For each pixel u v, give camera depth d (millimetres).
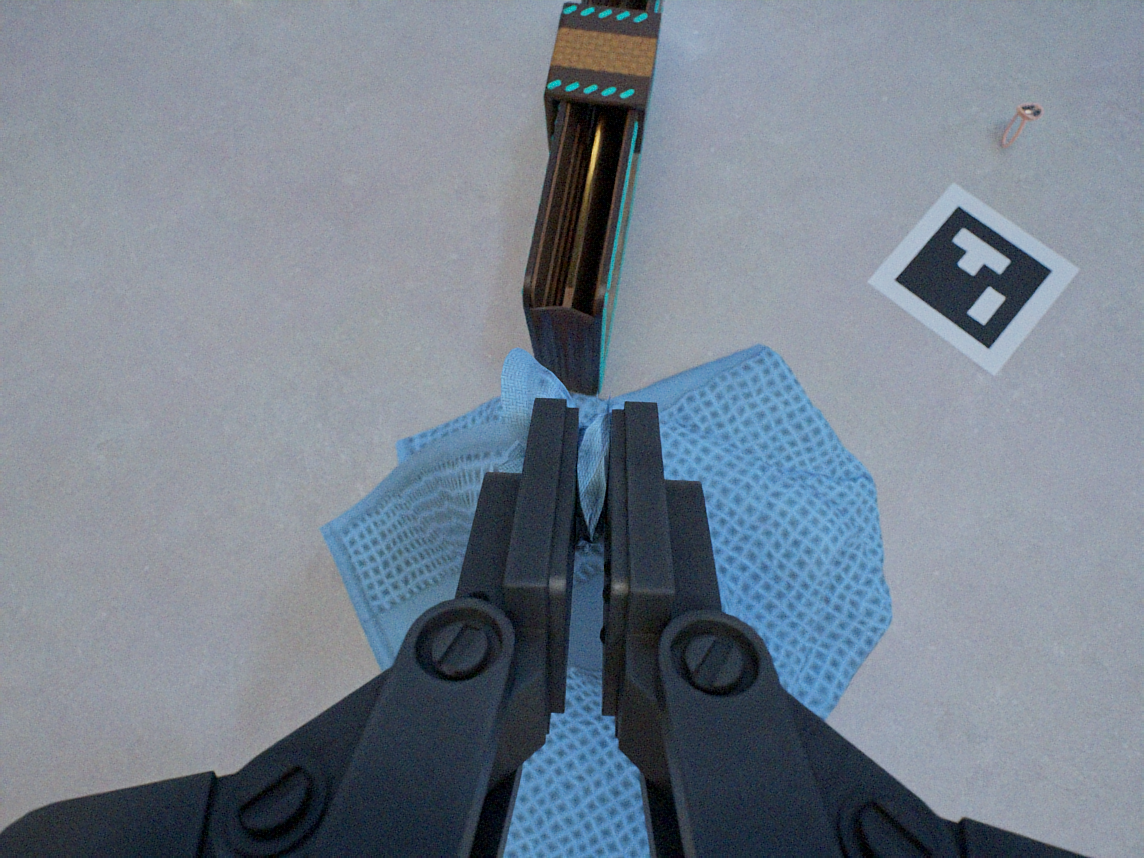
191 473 322
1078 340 325
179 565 312
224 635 304
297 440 325
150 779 290
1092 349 324
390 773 59
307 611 305
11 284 350
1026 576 300
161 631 305
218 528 316
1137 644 292
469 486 175
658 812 78
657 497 85
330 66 376
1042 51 365
